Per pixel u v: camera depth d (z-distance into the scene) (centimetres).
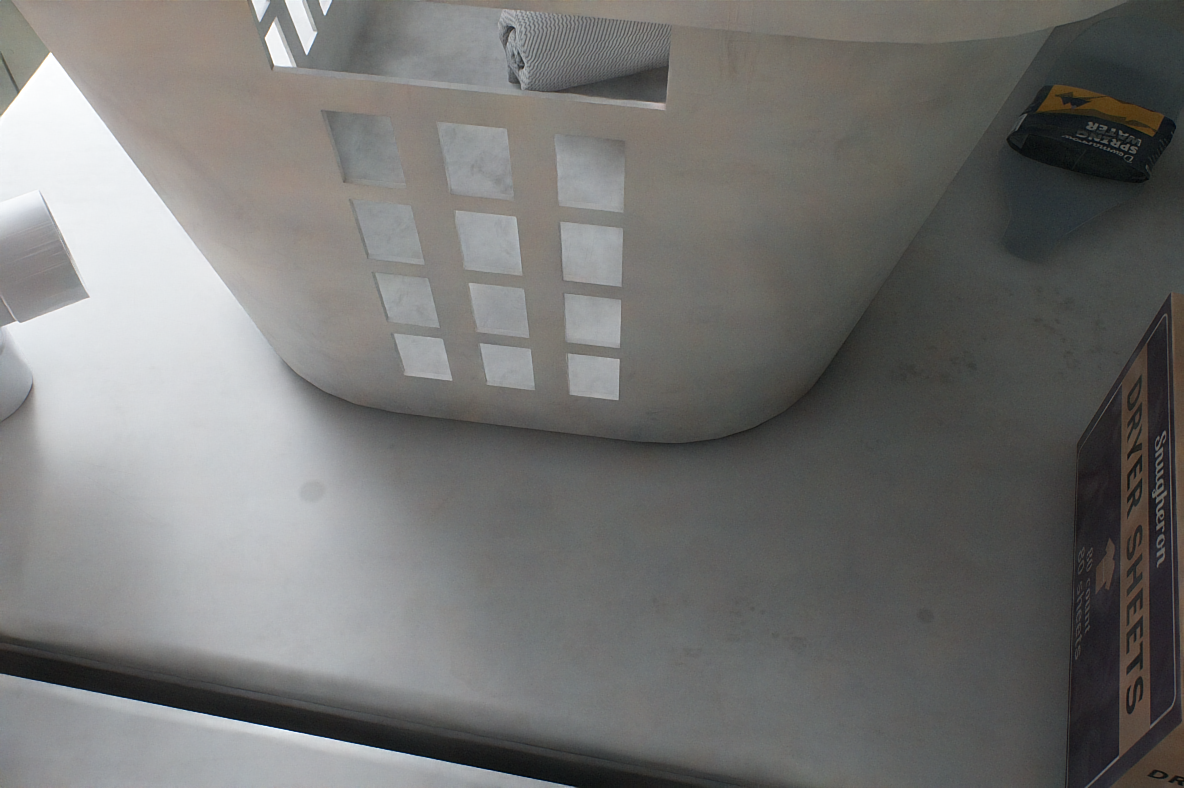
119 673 45.5
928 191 36.5
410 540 46.6
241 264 41.9
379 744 46.3
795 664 43.6
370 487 48.1
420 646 43.8
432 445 49.4
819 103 30.2
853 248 37.3
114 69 33.1
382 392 48.4
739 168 32.7
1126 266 56.3
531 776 45.9
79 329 53.0
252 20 30.2
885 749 41.7
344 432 49.7
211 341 52.6
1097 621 41.4
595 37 58.7
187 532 46.6
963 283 55.5
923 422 50.5
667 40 60.1
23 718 41.9
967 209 58.5
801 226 35.2
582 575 45.7
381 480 48.3
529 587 45.4
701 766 41.7
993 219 58.1
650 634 44.2
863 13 25.1
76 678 47.0
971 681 43.3
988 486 48.5
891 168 33.4
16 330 52.9
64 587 45.1
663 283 38.4
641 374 44.0
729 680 43.2
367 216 57.1
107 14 30.9
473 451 49.2
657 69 64.3
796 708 42.5
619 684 43.0
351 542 46.5
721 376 43.8
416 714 42.9
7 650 45.9
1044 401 51.2
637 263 37.6
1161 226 58.0
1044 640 44.3
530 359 51.8
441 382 46.9
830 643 44.1
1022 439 50.0
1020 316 54.2
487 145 60.3
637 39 59.5
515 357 51.8
